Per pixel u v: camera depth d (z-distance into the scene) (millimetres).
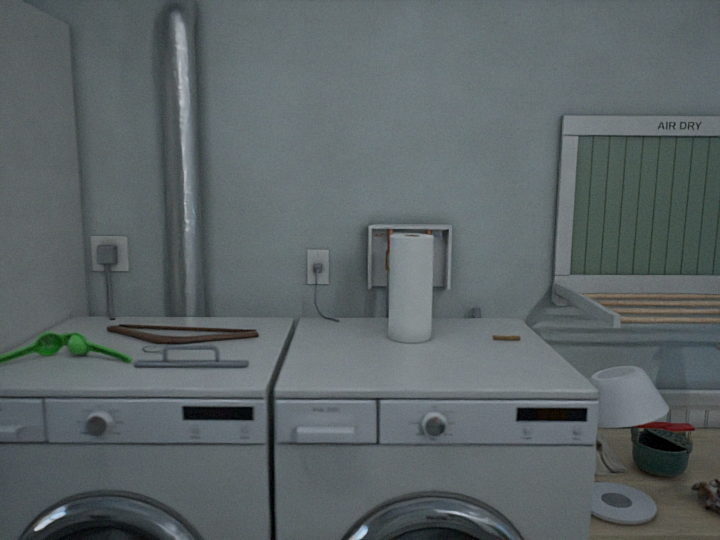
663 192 1953
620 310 1647
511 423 1299
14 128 1570
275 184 1953
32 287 1662
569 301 2018
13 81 1565
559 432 1303
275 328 1773
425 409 1294
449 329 1772
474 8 1869
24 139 1618
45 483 1322
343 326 1799
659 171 1942
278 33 1878
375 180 1952
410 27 1877
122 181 1949
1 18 1510
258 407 1291
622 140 1926
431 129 1927
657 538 1478
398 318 1629
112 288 2005
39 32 1693
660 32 1883
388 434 1302
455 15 1872
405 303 1613
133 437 1301
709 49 1891
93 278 1999
